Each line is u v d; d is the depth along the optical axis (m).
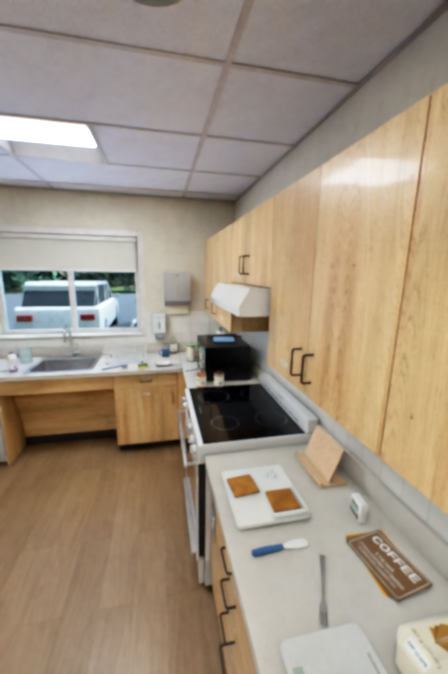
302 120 1.499
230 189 2.756
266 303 1.388
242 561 0.936
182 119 1.505
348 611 0.801
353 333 0.791
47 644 1.419
